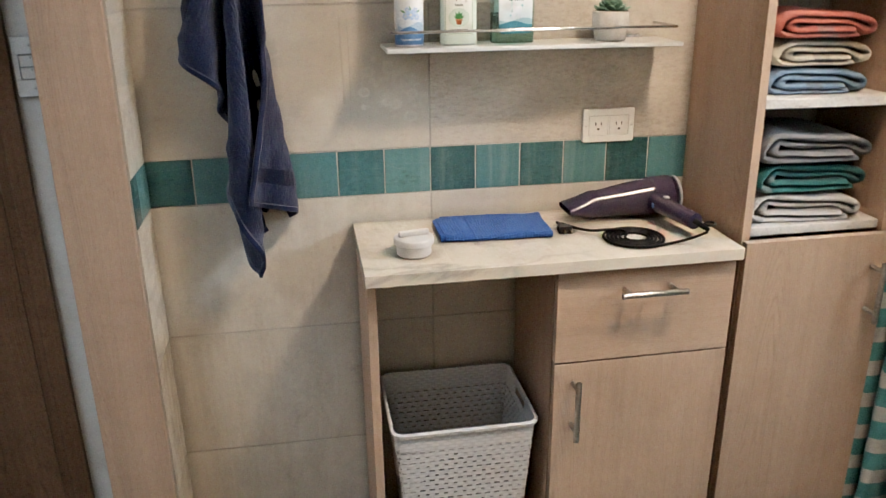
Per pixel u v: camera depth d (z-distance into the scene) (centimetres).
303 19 157.3
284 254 173.0
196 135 161.3
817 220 164.1
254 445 187.7
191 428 183.2
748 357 166.6
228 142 153.5
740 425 172.4
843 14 152.8
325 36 159.1
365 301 153.2
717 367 165.3
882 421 177.4
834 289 164.6
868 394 181.6
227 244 170.0
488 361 190.6
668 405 166.4
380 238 163.0
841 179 162.9
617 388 162.8
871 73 163.3
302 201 169.7
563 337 156.5
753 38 149.4
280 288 175.4
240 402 183.1
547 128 173.5
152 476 166.7
